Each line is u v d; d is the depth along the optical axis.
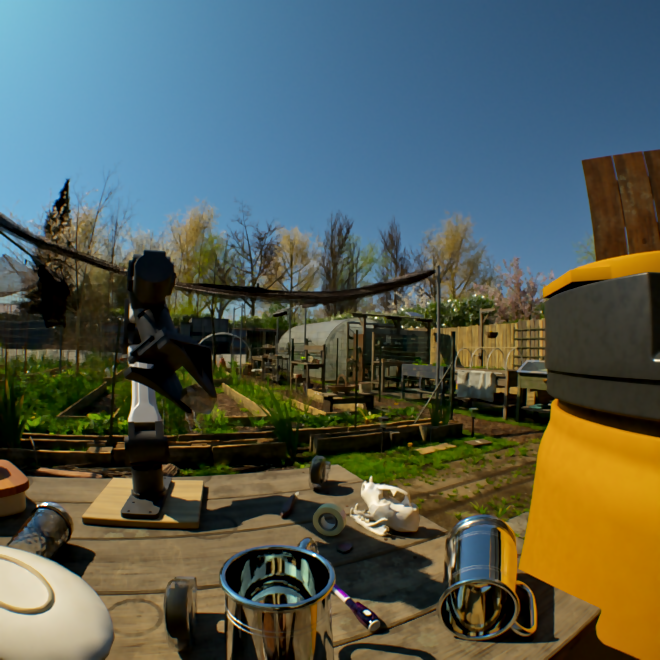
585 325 0.508
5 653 0.138
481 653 0.279
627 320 0.413
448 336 10.864
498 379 5.618
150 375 0.522
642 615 0.297
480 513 2.200
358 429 4.300
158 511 0.575
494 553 0.348
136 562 0.441
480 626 0.316
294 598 0.290
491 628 0.304
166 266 0.509
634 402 0.400
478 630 0.310
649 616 0.286
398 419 5.180
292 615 0.211
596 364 0.477
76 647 0.170
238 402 7.002
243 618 0.213
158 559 0.460
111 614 0.319
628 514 0.372
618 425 0.450
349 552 0.522
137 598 0.361
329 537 0.572
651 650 0.259
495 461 3.350
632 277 0.401
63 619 0.187
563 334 0.585
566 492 0.518
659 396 0.359
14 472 0.538
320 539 0.565
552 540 0.532
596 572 0.399
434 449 3.794
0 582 0.196
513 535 0.411
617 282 0.430
